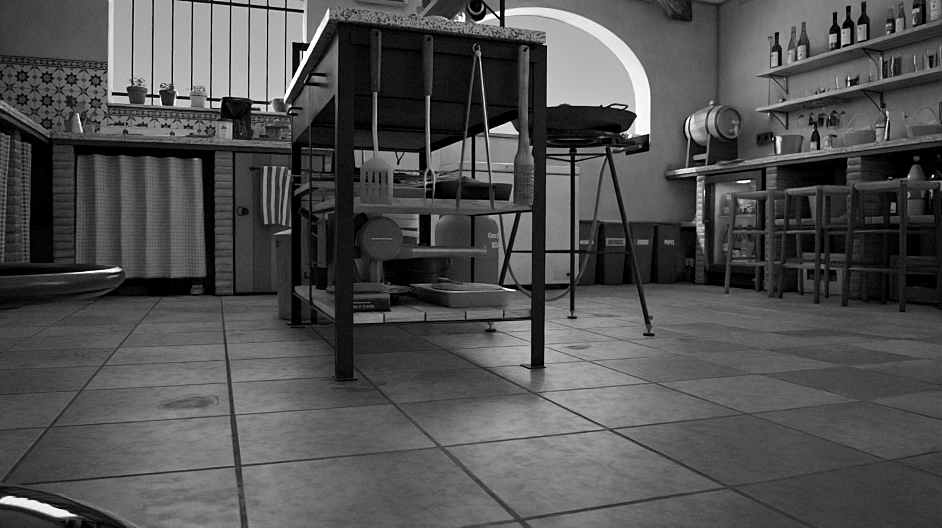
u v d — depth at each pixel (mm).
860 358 2050
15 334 2414
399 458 1105
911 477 1008
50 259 4287
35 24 4209
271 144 4140
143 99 4481
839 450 1146
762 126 5520
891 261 3989
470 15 2153
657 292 4607
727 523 851
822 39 4944
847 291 3669
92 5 4317
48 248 4281
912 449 1146
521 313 1877
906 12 4310
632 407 1451
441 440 1207
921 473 1025
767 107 5172
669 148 5853
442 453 1134
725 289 4527
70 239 3798
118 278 666
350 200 1698
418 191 1844
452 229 3146
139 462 1064
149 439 1186
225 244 4091
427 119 1720
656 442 1199
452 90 1783
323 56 1912
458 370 1849
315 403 1467
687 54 5888
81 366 1843
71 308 3309
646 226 5409
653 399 1524
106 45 4355
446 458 1108
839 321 2994
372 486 978
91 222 3881
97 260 3858
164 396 1509
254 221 4140
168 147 3952
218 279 4080
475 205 1824
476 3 2113
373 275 1805
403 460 1096
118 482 974
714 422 1330
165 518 852
